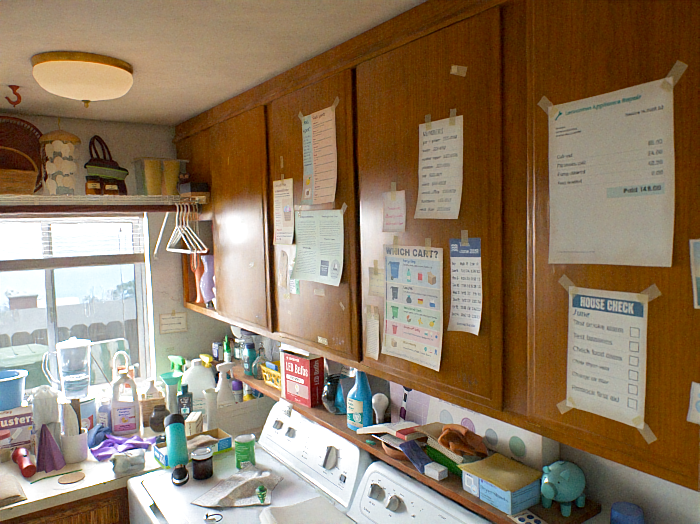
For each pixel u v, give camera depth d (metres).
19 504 1.873
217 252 2.359
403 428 1.659
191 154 2.611
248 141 2.035
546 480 1.315
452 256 1.209
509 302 1.115
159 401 2.567
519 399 1.110
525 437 1.428
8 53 1.564
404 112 1.312
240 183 2.118
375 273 1.444
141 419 2.663
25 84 1.907
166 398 2.740
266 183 1.956
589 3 0.915
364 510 1.708
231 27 1.400
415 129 1.284
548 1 0.977
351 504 1.802
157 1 1.225
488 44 1.095
